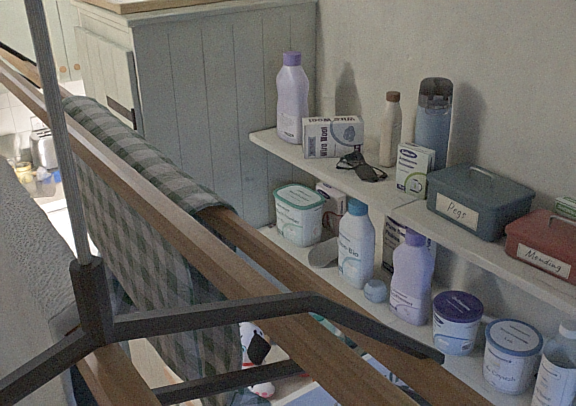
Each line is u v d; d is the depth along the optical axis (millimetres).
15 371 252
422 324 1558
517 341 1310
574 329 1156
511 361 1294
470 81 1439
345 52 1779
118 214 808
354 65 1763
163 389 301
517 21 1293
